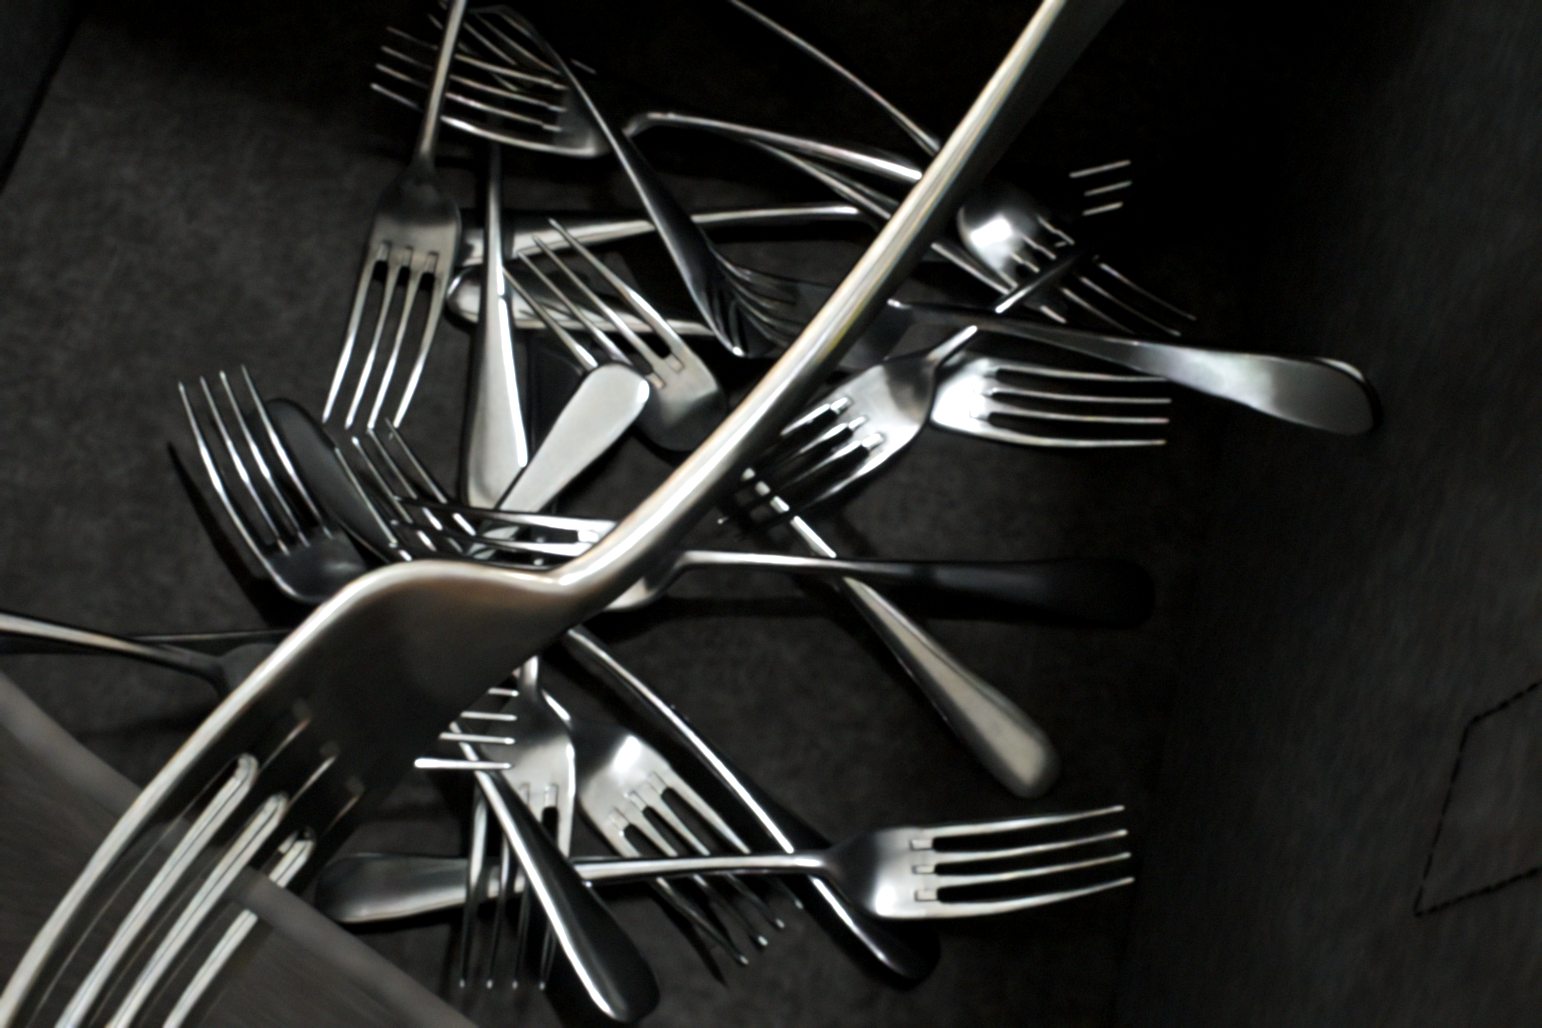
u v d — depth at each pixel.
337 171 0.524
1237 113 0.521
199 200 0.520
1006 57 0.177
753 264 0.518
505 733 0.460
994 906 0.450
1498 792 0.223
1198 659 0.450
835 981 0.455
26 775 0.201
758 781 0.460
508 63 0.520
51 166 0.522
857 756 0.474
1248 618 0.409
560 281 0.508
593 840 0.465
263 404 0.486
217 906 0.144
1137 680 0.482
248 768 0.142
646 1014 0.433
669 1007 0.452
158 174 0.522
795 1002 0.453
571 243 0.494
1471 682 0.251
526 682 0.458
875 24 0.545
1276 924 0.311
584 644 0.464
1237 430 0.477
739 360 0.509
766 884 0.462
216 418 0.477
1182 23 0.548
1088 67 0.542
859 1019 0.452
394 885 0.452
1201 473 0.502
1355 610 0.326
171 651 0.409
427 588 0.145
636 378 0.485
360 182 0.523
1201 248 0.524
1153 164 0.532
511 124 0.531
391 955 0.454
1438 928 0.224
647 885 0.461
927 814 0.469
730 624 0.484
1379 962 0.245
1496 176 0.320
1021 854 0.456
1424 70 0.386
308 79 0.534
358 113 0.531
